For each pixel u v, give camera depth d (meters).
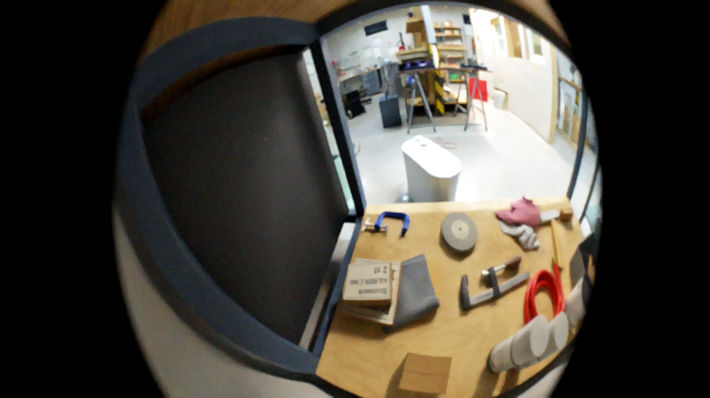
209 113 0.167
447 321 0.294
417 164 0.701
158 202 0.051
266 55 0.353
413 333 0.312
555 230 0.171
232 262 0.225
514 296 0.215
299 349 0.267
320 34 0.349
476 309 0.271
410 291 0.389
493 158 0.917
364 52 5.159
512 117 1.340
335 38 5.055
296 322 0.380
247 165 0.272
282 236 0.370
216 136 0.192
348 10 0.289
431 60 1.522
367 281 0.396
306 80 0.451
